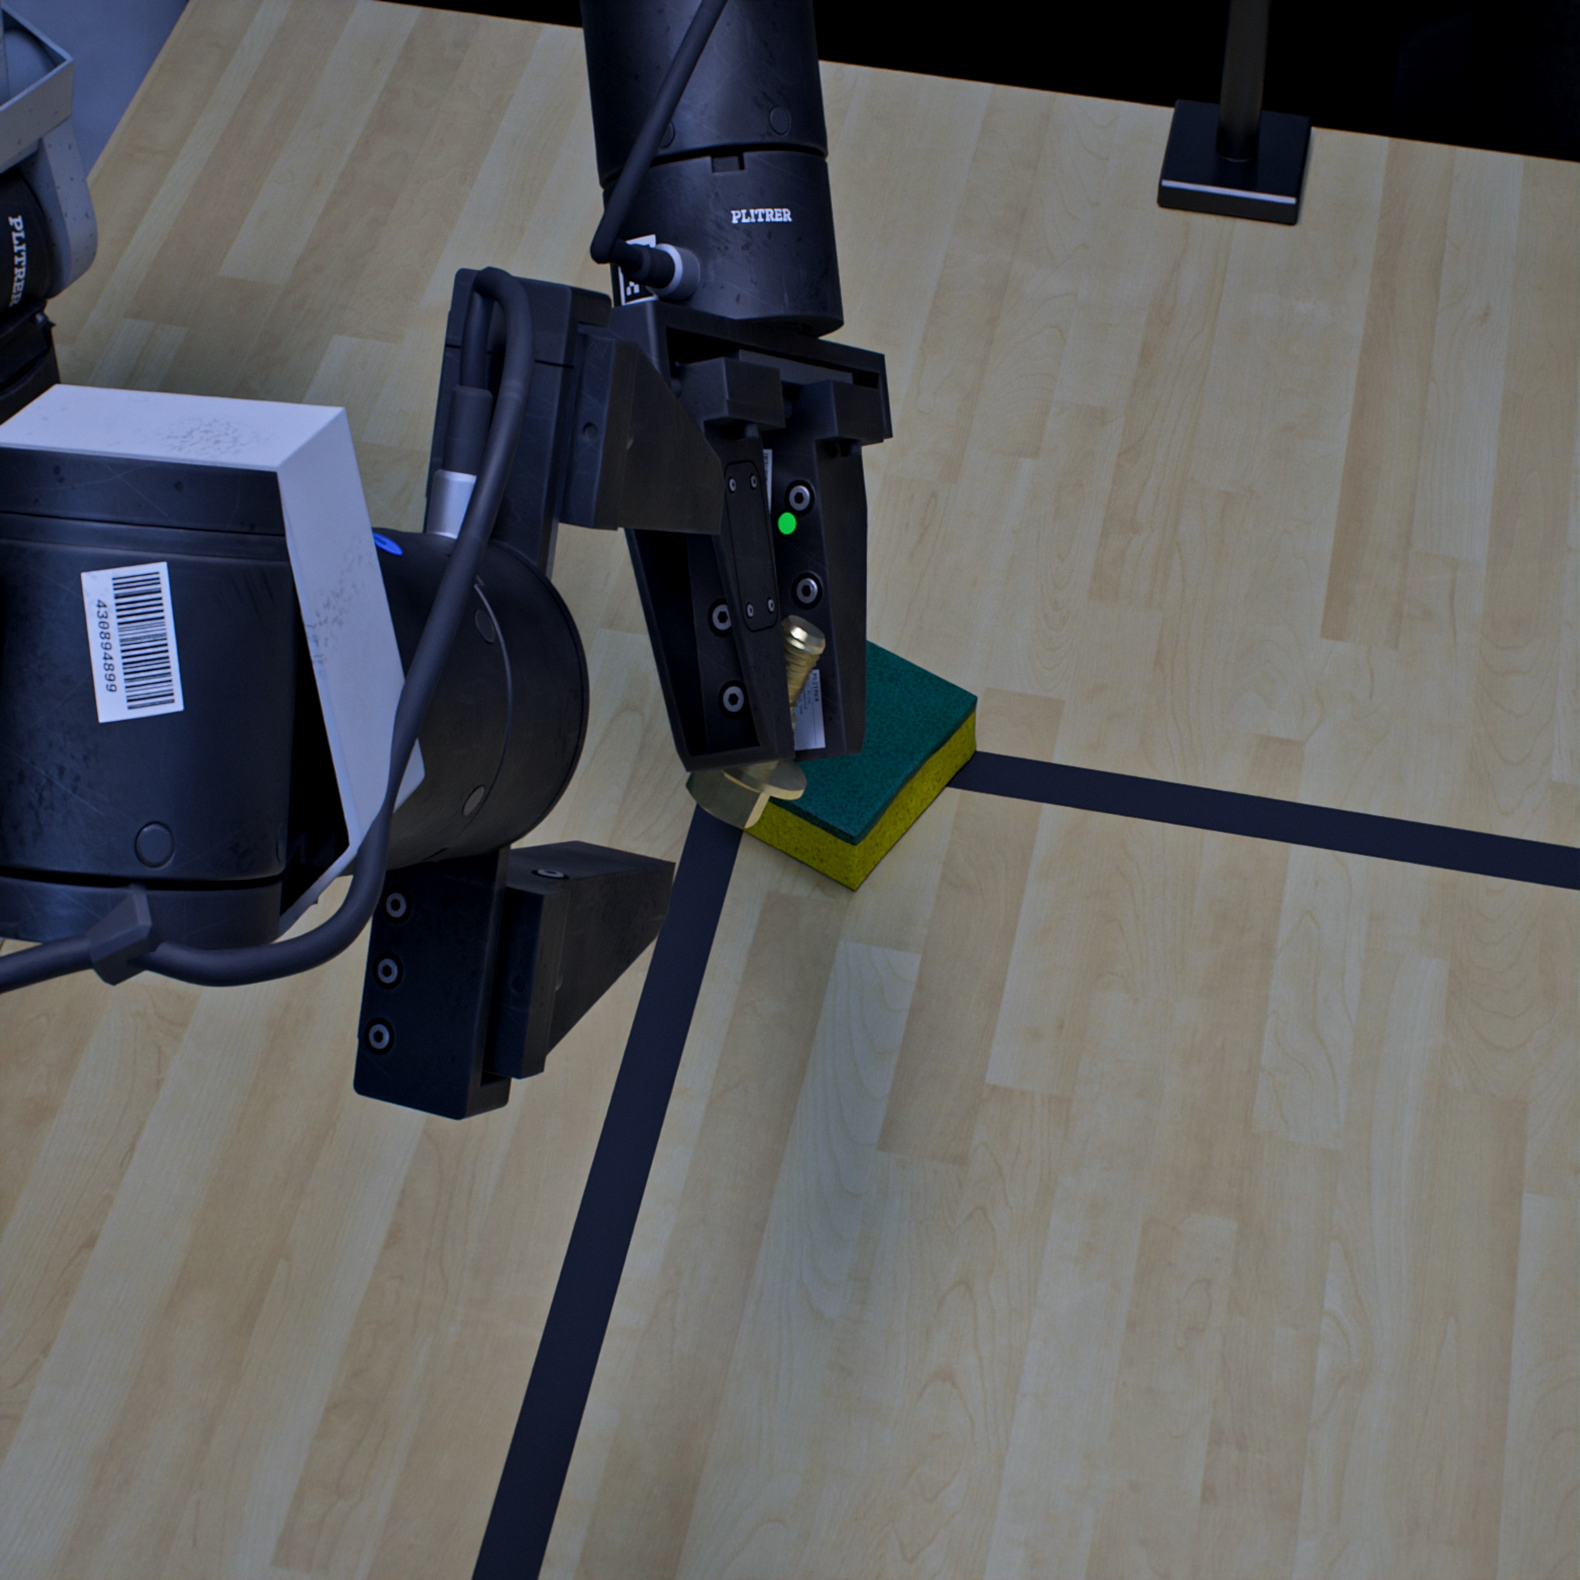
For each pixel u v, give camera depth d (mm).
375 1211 1089
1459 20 1891
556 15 2781
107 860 538
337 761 570
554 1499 1016
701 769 830
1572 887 1186
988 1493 1017
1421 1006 1149
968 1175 1100
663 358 783
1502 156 1483
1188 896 1183
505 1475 1021
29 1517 1011
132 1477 1021
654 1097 1121
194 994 1152
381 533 632
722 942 1168
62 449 566
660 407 724
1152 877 1190
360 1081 695
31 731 538
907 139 1491
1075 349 1391
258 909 558
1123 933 1172
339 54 1535
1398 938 1170
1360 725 1242
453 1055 687
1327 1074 1129
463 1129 1112
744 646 812
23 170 1173
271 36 1545
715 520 762
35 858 539
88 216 1183
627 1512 1013
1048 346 1392
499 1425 1034
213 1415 1036
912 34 2792
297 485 556
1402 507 1324
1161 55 2753
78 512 535
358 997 1151
